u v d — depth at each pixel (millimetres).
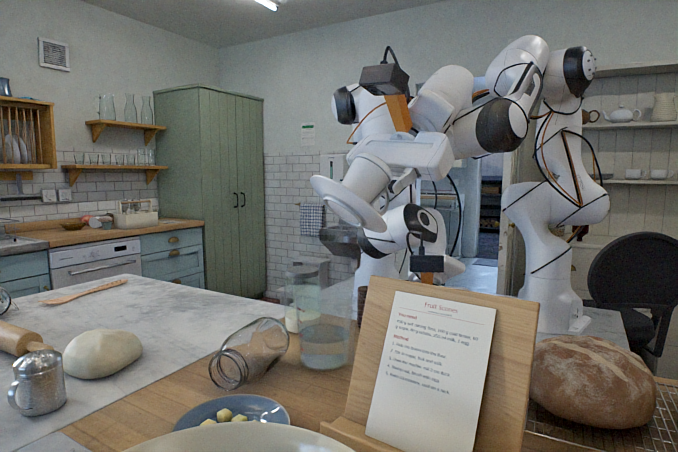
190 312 1109
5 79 2421
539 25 2700
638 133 2471
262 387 717
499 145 706
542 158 947
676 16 2328
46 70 2760
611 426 543
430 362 546
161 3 3004
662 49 2383
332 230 3290
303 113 3722
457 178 6215
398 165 669
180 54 3740
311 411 644
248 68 3980
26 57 2644
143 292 1295
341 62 3471
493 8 2829
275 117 3884
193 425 586
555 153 995
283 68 3774
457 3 2945
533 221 1022
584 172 982
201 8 3112
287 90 3780
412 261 780
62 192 2884
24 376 605
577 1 2573
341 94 1045
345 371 778
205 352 858
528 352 491
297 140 3789
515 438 477
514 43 896
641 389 544
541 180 2810
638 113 2459
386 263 1284
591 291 1689
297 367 794
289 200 3915
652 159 2451
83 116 3011
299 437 381
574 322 1057
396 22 3190
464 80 748
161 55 3563
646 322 1802
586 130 2611
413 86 3185
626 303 1688
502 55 878
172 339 925
